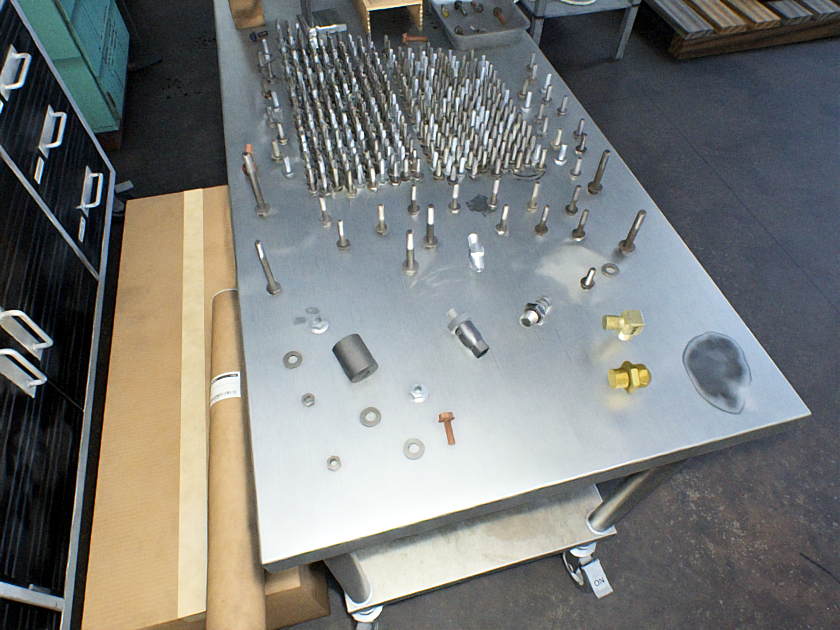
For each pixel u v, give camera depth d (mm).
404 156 767
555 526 1052
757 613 1230
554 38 2729
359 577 810
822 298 1764
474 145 793
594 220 731
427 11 1072
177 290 1262
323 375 589
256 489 516
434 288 661
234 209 739
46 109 1445
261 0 1095
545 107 884
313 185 746
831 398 1551
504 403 570
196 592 891
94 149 1722
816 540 1324
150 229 1377
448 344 613
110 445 1039
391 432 550
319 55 960
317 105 819
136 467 1014
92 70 1943
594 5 2388
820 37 2733
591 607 1235
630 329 591
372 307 643
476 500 511
